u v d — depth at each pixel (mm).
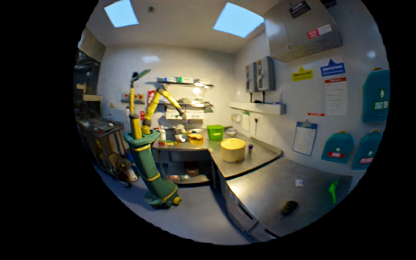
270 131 1096
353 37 234
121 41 923
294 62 860
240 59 1907
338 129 390
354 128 247
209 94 1887
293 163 637
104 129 472
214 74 1968
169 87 1562
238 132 1741
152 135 682
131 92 654
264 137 1173
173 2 667
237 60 2021
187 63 1744
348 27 246
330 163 333
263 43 1297
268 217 132
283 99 981
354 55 273
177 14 880
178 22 1038
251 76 1366
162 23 965
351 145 207
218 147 1098
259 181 499
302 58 769
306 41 517
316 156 496
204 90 1687
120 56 1042
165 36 1297
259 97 1354
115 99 966
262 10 882
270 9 807
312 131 611
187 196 690
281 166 644
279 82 1047
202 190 903
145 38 1176
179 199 526
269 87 1057
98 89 663
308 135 638
